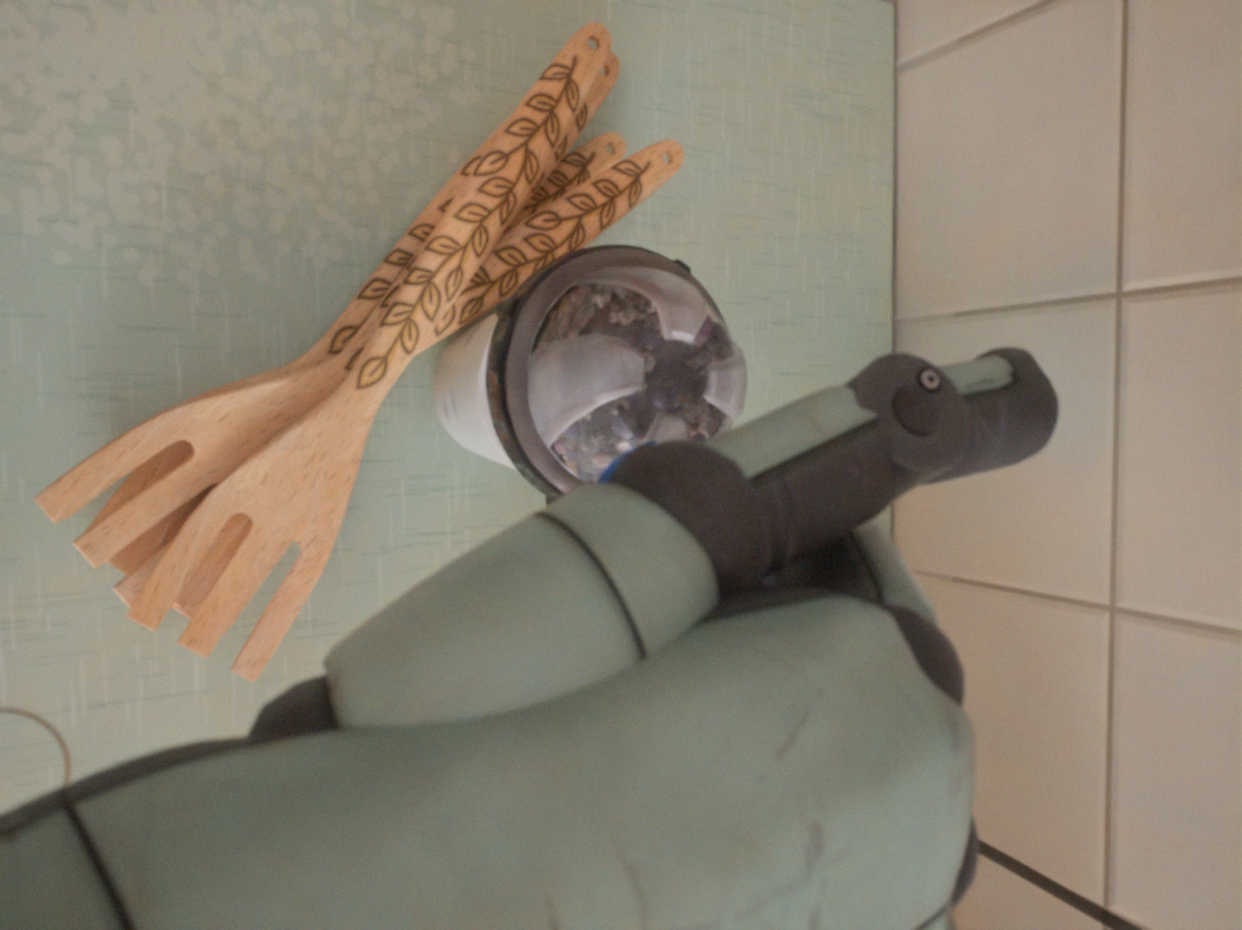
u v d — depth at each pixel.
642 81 0.488
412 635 0.088
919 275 0.564
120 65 0.379
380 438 0.435
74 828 0.071
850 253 0.557
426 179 0.438
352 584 0.432
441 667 0.085
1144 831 0.454
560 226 0.413
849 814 0.087
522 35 0.456
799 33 0.532
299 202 0.413
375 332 0.382
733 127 0.515
